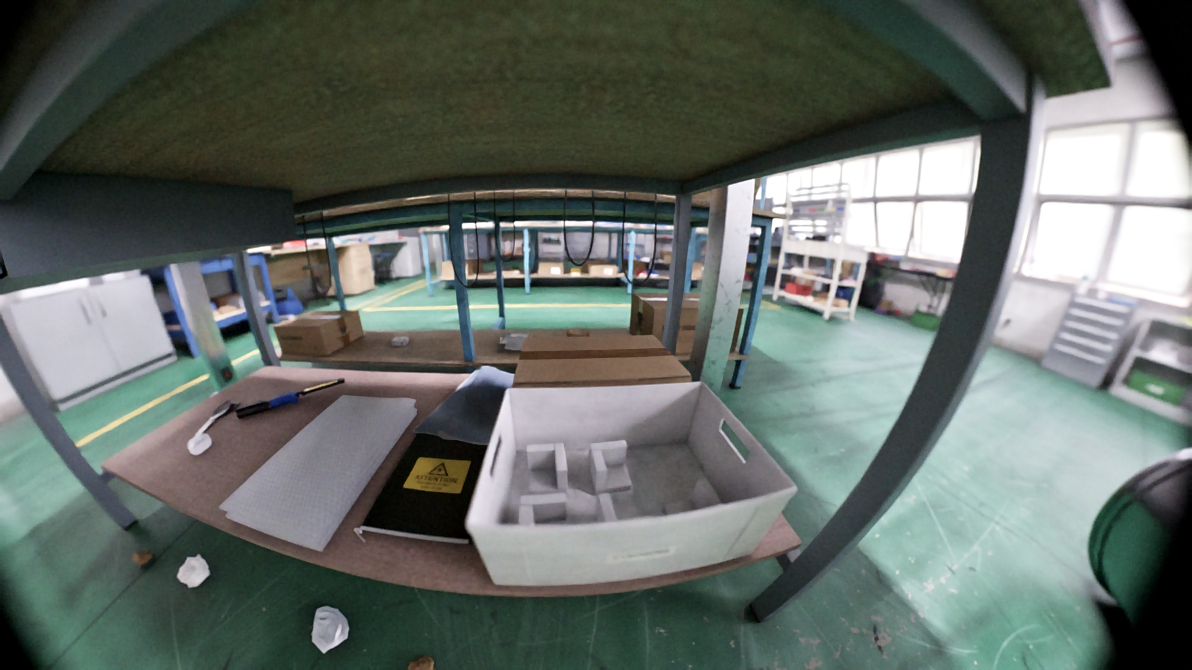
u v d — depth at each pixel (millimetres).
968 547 277
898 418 188
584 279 4142
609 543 255
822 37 116
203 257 450
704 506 362
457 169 592
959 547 289
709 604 369
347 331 1135
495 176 686
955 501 393
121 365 713
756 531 282
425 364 999
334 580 356
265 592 282
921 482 491
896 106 155
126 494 289
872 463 209
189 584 213
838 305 2293
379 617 318
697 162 512
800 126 264
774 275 3193
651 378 562
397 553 309
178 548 265
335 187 570
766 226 895
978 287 116
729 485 393
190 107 118
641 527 244
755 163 407
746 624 320
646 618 360
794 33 122
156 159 157
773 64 165
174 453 334
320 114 224
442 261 3456
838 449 705
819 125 247
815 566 249
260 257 1744
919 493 462
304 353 999
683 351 1098
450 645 301
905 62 102
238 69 110
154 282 1074
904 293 2688
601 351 688
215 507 272
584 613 374
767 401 1026
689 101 265
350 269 3047
